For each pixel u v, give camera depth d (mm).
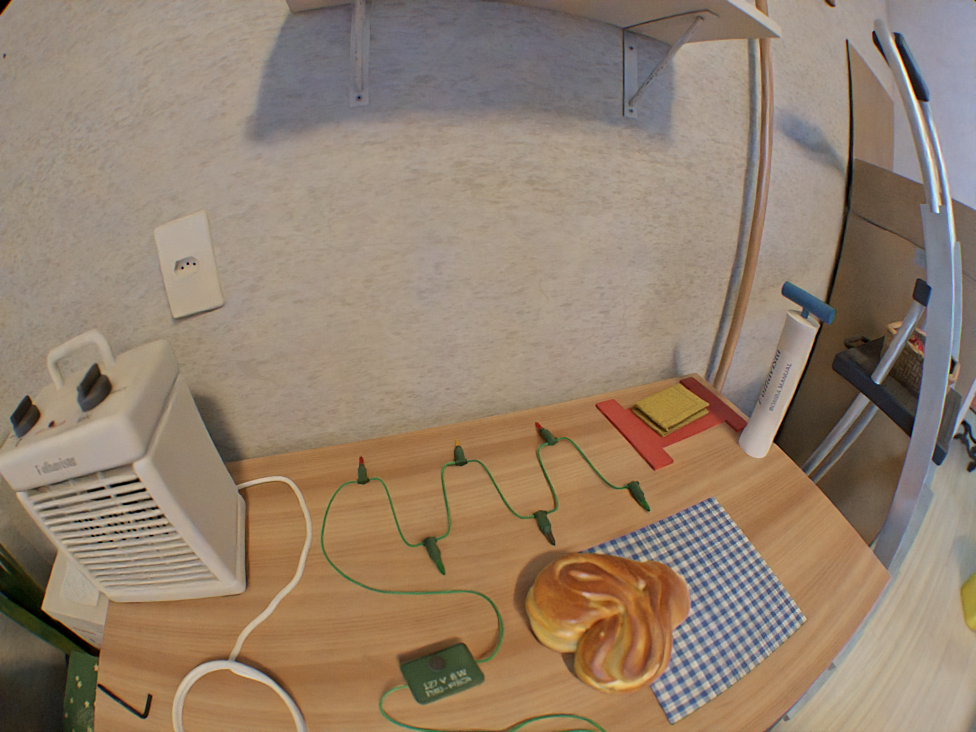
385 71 308
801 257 652
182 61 200
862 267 609
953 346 327
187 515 232
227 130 281
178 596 257
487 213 438
